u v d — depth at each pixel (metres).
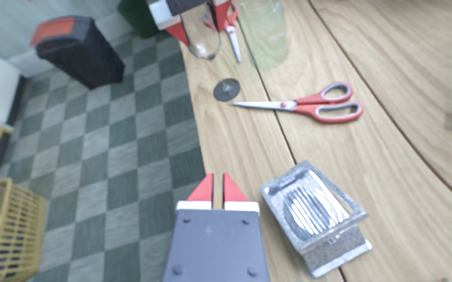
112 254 1.412
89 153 1.835
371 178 0.344
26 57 2.448
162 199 1.460
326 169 0.369
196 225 0.177
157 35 2.210
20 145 2.148
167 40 2.130
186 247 0.160
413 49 0.408
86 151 1.855
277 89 0.461
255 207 0.205
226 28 0.570
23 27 2.246
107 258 1.411
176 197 1.435
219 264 0.150
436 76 0.379
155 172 1.563
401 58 0.408
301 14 0.524
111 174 1.676
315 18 0.506
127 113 1.893
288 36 0.509
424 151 0.339
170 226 1.368
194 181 1.442
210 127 0.474
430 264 0.292
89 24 1.759
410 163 0.338
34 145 2.089
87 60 1.871
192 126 1.628
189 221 0.179
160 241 1.350
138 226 1.435
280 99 0.449
